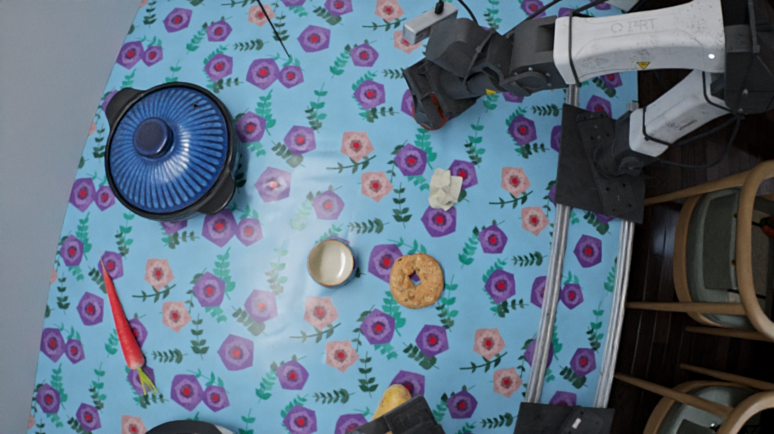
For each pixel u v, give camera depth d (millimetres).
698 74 395
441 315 670
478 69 476
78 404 590
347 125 706
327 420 630
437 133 717
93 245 637
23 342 554
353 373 645
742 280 895
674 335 1542
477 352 666
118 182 575
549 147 731
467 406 651
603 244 713
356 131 705
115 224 646
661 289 1567
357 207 686
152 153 537
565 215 694
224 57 707
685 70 1756
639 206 703
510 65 459
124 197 579
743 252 901
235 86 700
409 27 520
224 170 596
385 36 738
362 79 721
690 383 1150
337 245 658
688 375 1521
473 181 709
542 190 718
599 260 708
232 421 616
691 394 1080
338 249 660
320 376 640
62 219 632
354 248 675
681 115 440
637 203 703
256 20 723
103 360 609
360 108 712
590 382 673
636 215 699
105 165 581
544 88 452
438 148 713
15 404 542
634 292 1554
